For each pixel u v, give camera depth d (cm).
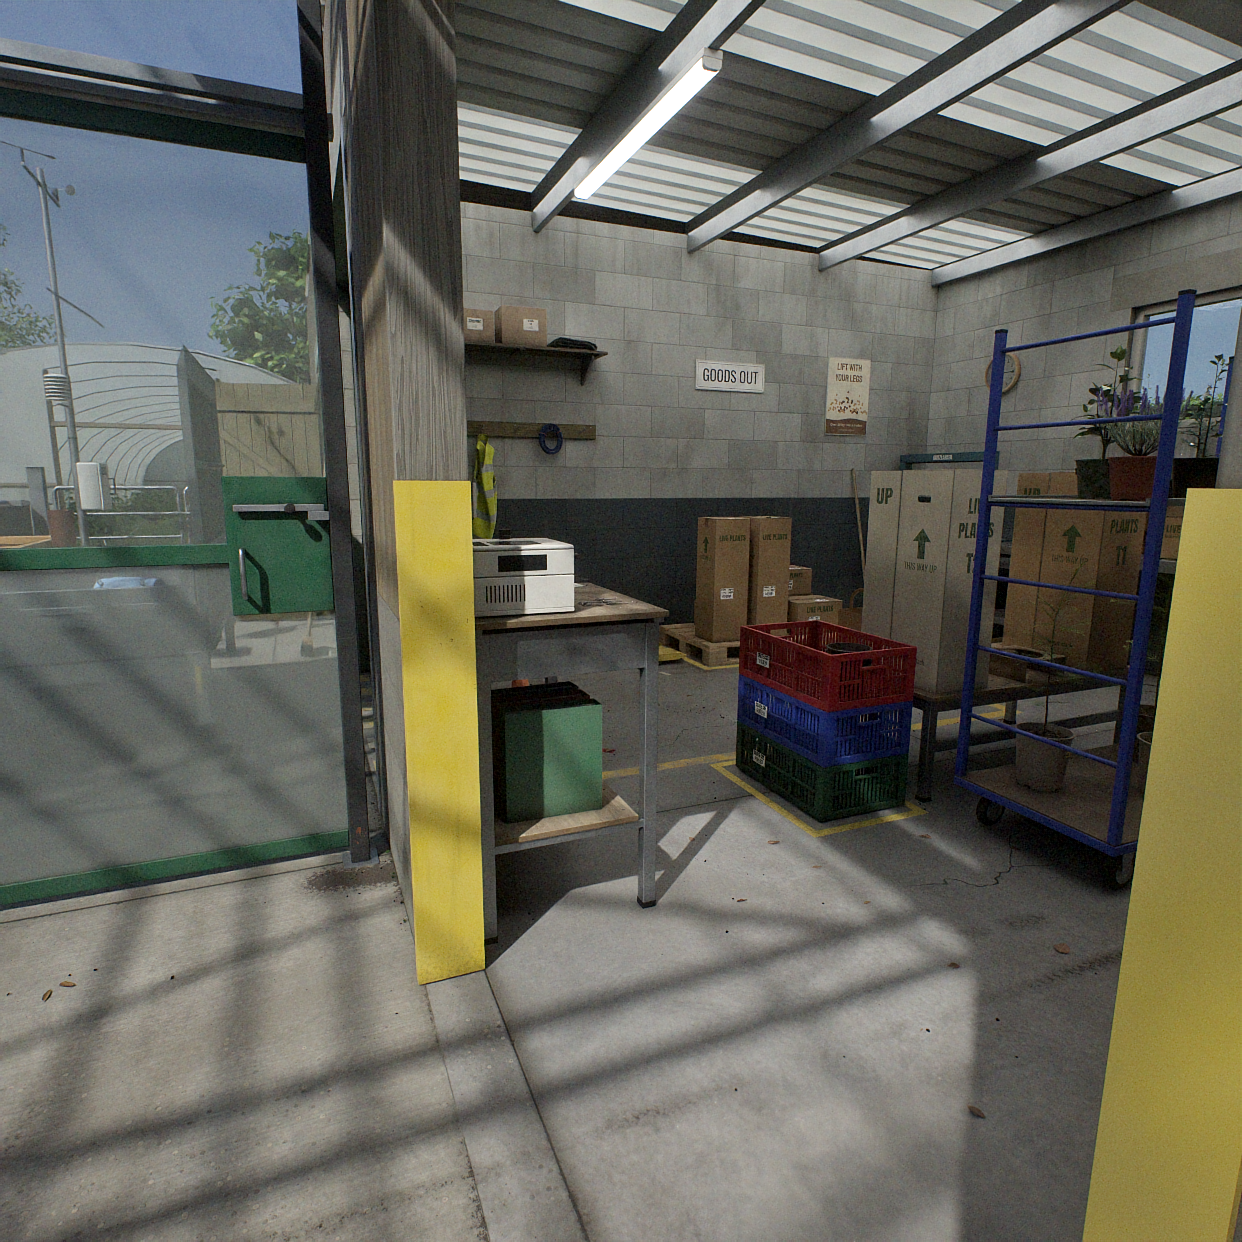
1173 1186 19.6
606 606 213.9
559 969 195.5
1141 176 453.4
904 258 615.3
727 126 409.4
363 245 211.3
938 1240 126.1
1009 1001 184.4
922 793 298.3
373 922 215.8
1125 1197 20.9
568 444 538.9
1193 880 18.7
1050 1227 128.4
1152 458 218.6
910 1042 170.7
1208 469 228.6
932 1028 175.1
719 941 207.8
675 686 466.2
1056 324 546.2
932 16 310.9
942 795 305.7
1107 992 187.8
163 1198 132.7
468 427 507.3
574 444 540.6
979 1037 172.3
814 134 410.1
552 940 207.8
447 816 183.8
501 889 233.6
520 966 196.6
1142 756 256.5
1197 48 322.2
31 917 217.4
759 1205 132.0
